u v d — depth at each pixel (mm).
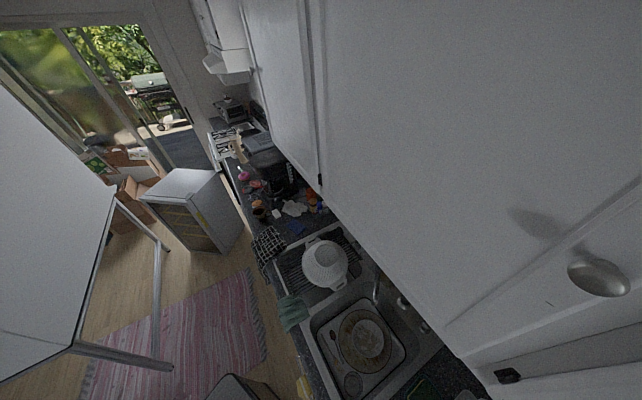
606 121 147
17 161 1043
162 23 2122
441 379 742
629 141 142
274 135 1071
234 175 1767
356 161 463
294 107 670
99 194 1534
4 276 793
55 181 1210
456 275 330
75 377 1494
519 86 180
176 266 2142
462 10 195
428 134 277
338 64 388
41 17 1761
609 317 197
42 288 900
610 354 207
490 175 229
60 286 976
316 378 758
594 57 141
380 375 899
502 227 239
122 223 2426
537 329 262
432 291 401
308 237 1238
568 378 240
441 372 756
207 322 1726
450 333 393
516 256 237
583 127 157
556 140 173
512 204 220
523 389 296
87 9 1833
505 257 249
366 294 1119
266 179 1329
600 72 142
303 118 625
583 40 143
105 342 1645
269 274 1073
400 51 266
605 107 145
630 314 184
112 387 1440
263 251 1138
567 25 146
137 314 1802
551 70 161
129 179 2449
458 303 350
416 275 428
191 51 2357
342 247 1166
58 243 1060
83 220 1282
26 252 901
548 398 265
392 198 400
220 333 1661
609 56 136
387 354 941
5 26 1727
